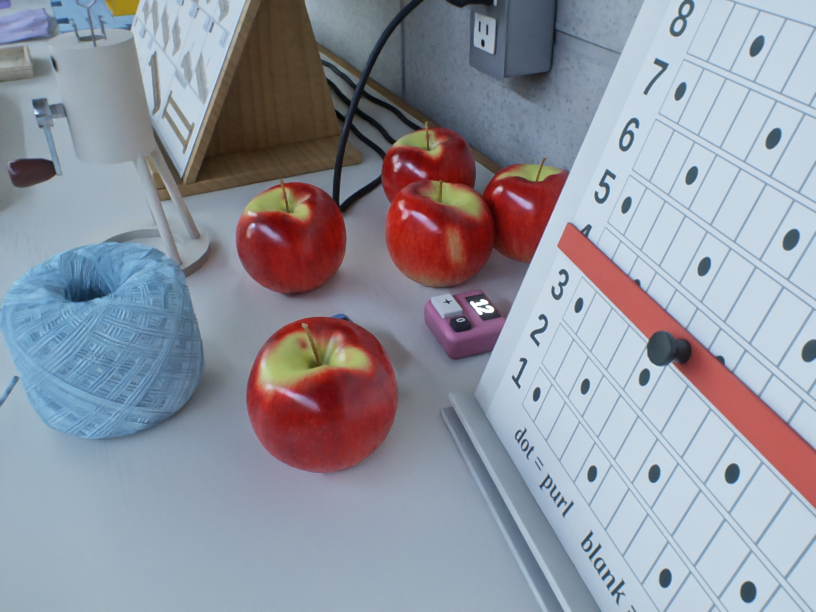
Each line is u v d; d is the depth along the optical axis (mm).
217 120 700
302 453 387
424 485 410
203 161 762
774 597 258
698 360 298
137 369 421
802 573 250
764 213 282
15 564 371
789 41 282
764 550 264
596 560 340
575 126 649
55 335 401
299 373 386
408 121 867
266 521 391
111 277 453
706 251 305
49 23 1294
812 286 260
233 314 552
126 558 373
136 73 543
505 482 391
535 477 389
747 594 267
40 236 659
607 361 351
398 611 346
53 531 388
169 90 815
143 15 986
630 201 351
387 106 916
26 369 418
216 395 476
